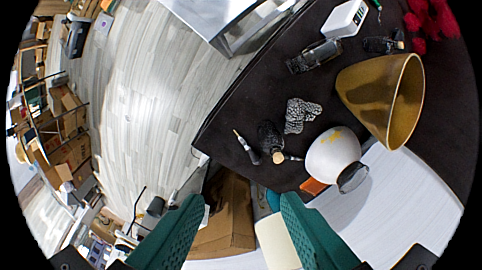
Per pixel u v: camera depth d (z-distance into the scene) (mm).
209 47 730
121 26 565
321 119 260
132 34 618
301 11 269
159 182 1229
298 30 185
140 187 1295
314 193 368
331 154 219
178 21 634
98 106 819
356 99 151
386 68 88
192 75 799
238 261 485
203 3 185
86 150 934
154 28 631
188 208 65
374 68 110
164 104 870
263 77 222
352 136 220
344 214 312
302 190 353
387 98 88
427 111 151
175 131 966
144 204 1490
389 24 144
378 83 101
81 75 648
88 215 1096
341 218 311
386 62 90
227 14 199
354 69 157
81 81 674
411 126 104
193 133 979
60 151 483
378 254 114
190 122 940
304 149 292
